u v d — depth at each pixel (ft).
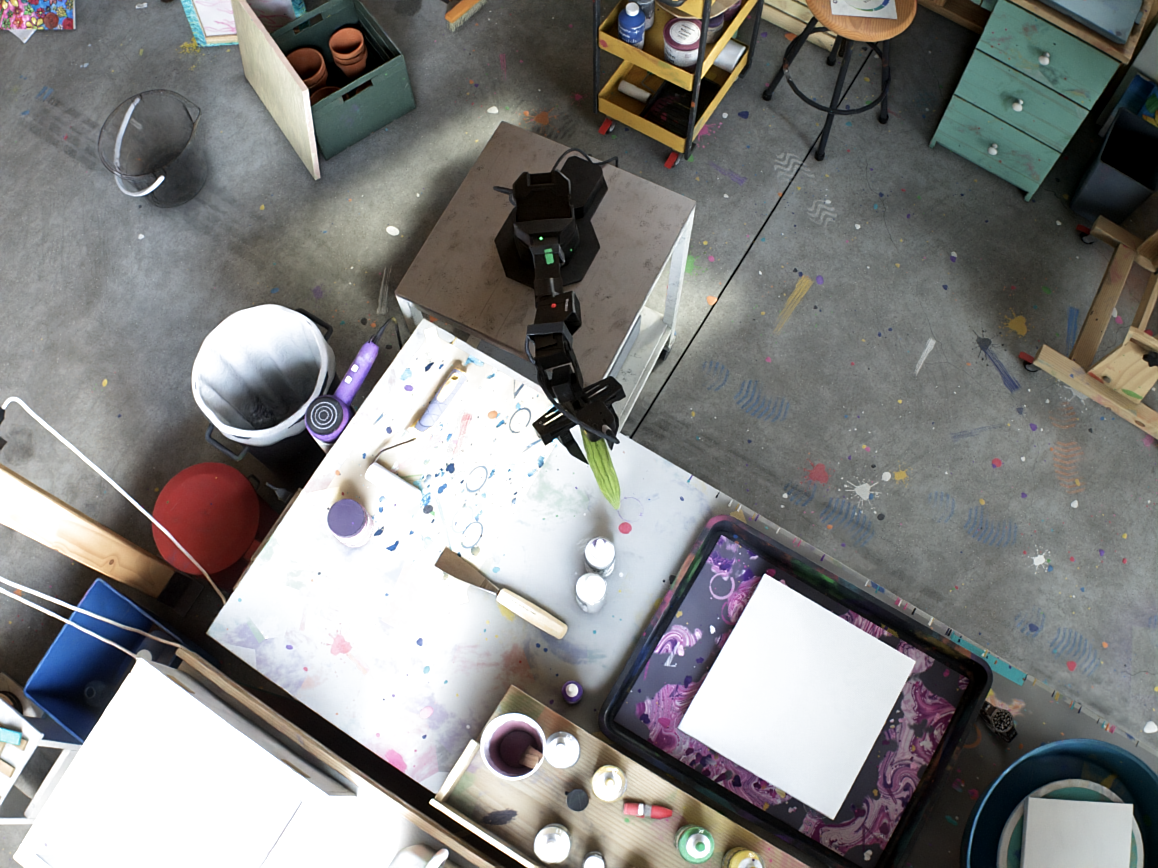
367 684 6.131
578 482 6.499
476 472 6.525
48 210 10.421
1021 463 9.435
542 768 5.378
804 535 9.258
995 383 9.681
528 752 5.298
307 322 7.933
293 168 10.495
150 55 11.022
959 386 9.674
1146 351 8.462
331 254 10.175
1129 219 10.236
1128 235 9.728
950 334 9.840
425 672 6.148
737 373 9.736
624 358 8.935
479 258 7.193
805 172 10.401
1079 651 8.889
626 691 6.096
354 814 5.836
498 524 6.422
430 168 10.461
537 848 4.901
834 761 5.708
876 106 10.653
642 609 6.253
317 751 5.790
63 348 9.917
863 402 9.636
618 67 10.137
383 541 6.397
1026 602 9.036
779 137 10.533
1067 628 8.955
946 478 9.401
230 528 8.014
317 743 5.963
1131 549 9.165
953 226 10.204
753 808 5.877
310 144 9.916
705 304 9.956
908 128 10.568
